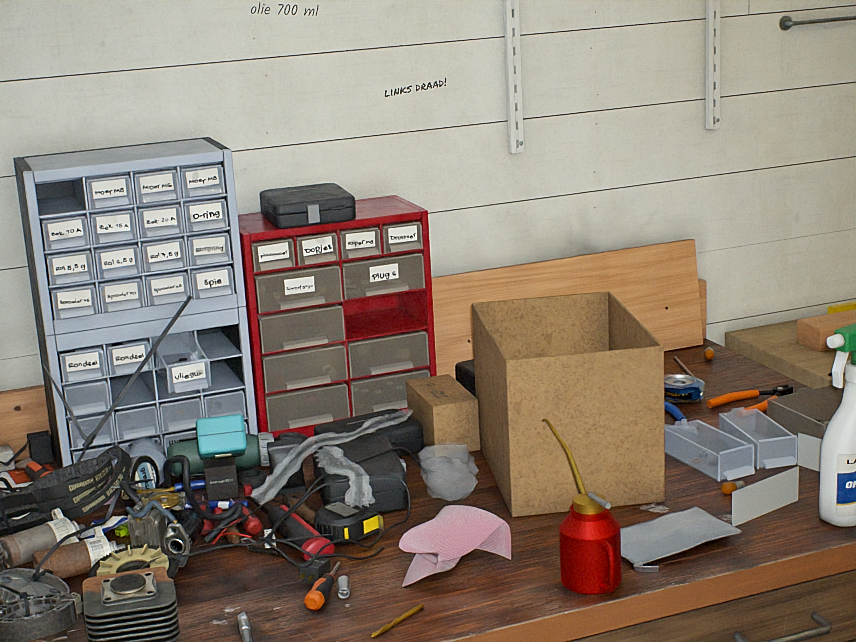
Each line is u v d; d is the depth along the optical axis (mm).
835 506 1869
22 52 2141
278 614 1725
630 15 2499
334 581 1787
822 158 2724
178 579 1831
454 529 1799
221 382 2240
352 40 2325
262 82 2287
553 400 1922
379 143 2386
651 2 2508
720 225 2676
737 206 2680
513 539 1894
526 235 2531
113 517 1998
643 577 1768
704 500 1983
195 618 1727
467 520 1816
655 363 1926
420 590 1766
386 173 2404
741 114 2633
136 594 1611
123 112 2218
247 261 2169
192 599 1775
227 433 1994
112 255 2087
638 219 2607
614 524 1730
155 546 1834
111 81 2200
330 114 2342
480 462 2162
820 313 2814
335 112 2344
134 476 2043
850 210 2779
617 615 1719
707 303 2709
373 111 2368
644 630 1760
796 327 2741
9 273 2214
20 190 2114
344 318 2252
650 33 2522
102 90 2198
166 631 1613
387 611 1718
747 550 1826
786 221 2729
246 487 2076
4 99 2148
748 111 2637
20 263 2217
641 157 2577
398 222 2266
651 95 2554
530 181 2507
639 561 1791
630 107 2547
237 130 2291
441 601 1735
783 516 1919
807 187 2728
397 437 2186
